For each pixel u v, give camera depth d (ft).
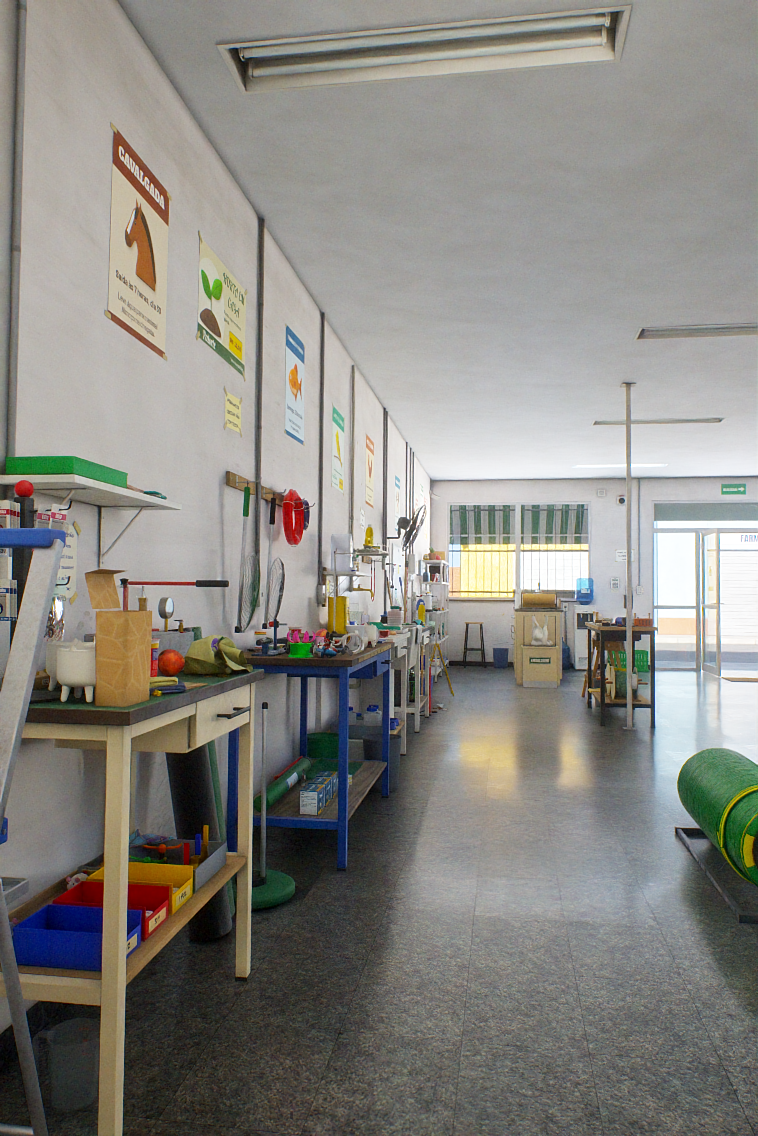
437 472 40.418
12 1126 4.459
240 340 12.193
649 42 8.898
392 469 28.538
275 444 14.069
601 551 41.859
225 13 8.507
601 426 29.096
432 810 14.111
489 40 9.291
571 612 41.958
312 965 8.204
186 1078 6.285
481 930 9.092
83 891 6.471
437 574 39.061
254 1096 6.068
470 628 42.693
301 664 11.104
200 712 6.661
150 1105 5.953
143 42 8.939
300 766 13.451
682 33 8.753
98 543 7.970
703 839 12.568
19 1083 6.207
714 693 31.487
